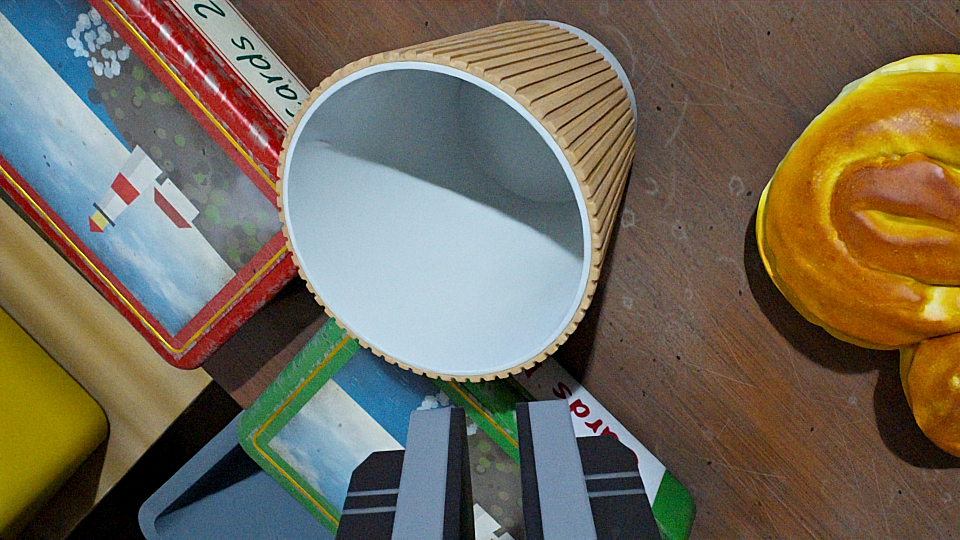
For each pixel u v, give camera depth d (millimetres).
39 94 410
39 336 908
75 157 418
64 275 863
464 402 401
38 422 862
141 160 406
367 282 341
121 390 900
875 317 328
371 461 125
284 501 1249
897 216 316
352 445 432
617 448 124
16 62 407
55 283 871
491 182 407
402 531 101
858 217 318
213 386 1387
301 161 313
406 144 370
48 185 430
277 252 402
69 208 431
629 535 105
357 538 108
